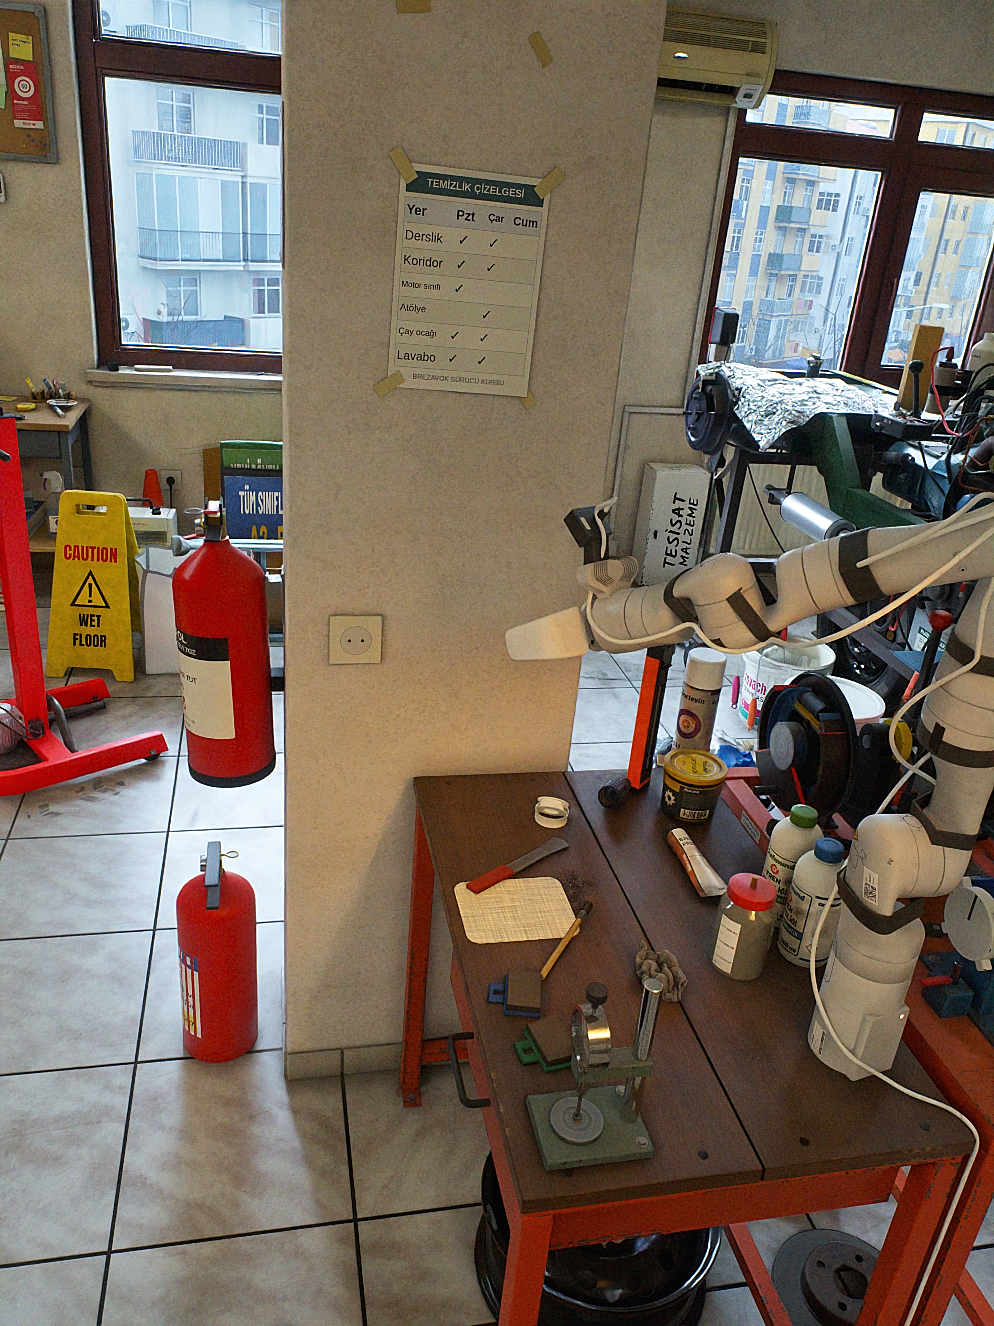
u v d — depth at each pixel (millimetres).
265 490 4099
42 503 4145
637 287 4423
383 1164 1846
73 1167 1790
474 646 1688
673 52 3881
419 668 1685
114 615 3446
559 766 1824
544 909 1440
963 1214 1207
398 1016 1995
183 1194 1760
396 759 1749
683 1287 1520
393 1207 1770
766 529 4899
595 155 1408
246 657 1684
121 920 2385
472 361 1490
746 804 1756
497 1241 1553
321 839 1786
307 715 1679
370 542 1577
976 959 1257
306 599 1594
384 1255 1689
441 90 1337
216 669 1671
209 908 1817
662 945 1394
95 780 2916
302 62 1292
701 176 4283
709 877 1518
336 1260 1674
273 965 2289
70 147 3784
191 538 3734
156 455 4310
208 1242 1685
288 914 1840
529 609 1680
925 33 4225
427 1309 1613
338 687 1670
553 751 1808
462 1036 1342
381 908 1876
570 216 1435
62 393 4030
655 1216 1154
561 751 1811
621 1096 1134
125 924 2374
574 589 1682
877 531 969
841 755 1570
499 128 1369
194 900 1896
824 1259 1698
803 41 4143
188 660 1680
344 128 1332
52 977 2201
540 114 1372
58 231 3891
